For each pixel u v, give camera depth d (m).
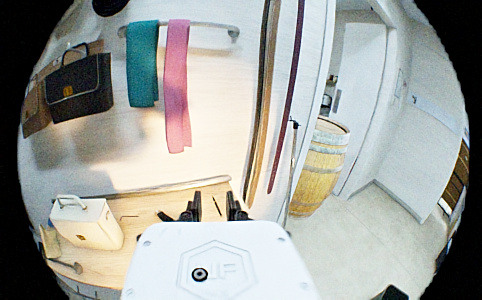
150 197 0.561
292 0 0.437
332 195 1.832
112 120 0.416
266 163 0.802
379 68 1.068
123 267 0.300
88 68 0.227
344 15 1.892
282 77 0.601
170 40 0.335
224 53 0.471
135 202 0.523
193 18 0.373
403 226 1.268
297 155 0.876
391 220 1.395
